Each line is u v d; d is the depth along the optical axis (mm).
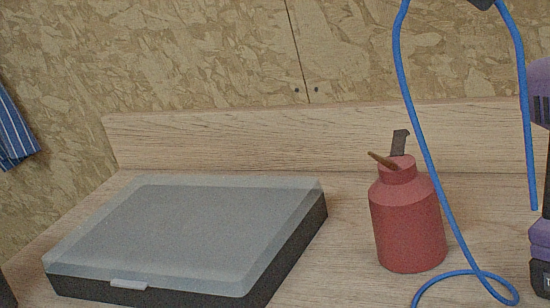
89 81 1120
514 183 816
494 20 775
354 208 856
